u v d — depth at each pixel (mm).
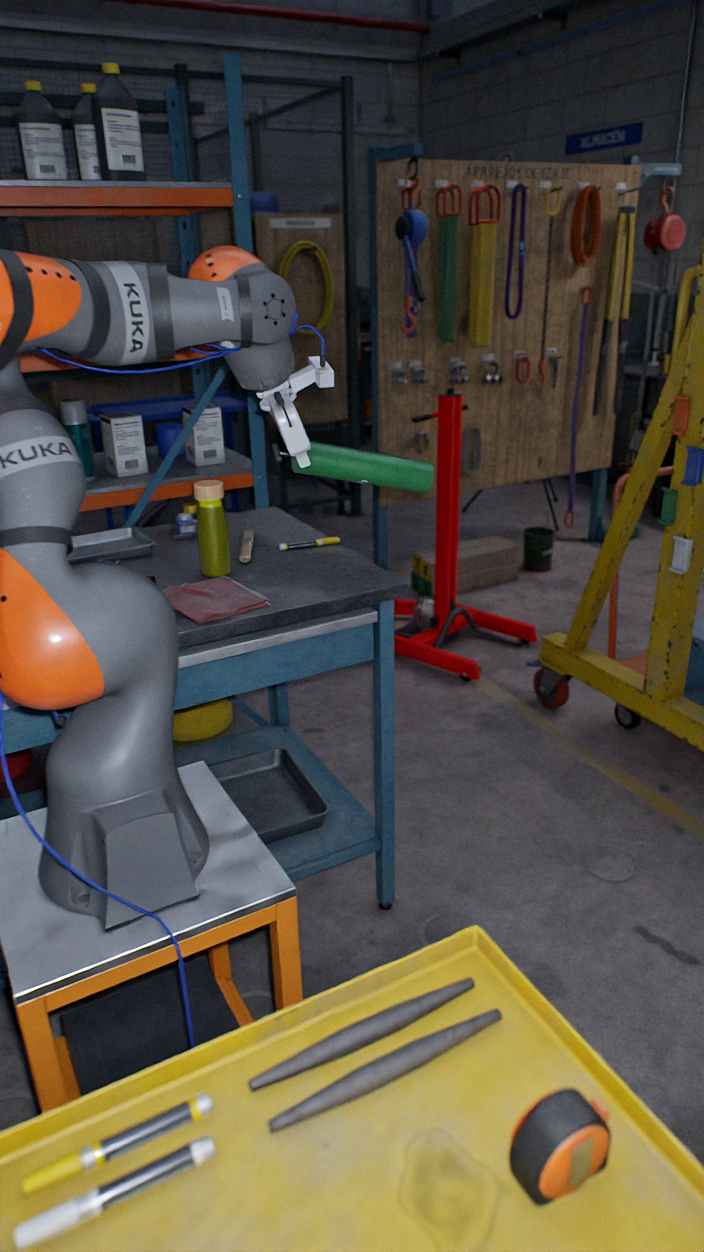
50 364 1940
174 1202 612
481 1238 585
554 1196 594
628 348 5618
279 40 6365
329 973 1893
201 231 4151
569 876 2166
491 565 4010
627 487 2401
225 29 6170
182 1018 1402
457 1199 609
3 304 989
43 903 1141
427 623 3361
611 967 1888
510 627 3458
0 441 1007
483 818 2396
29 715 1466
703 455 2133
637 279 5434
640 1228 588
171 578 1781
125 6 5834
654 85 5027
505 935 1985
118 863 1064
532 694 3057
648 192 5220
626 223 3867
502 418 4000
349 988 764
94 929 1095
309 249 4335
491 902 2086
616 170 3817
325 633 1665
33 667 977
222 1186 622
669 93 4946
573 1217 596
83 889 1139
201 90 6236
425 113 7003
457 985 767
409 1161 636
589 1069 698
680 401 2149
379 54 6695
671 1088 1614
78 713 1140
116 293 1107
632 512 2419
